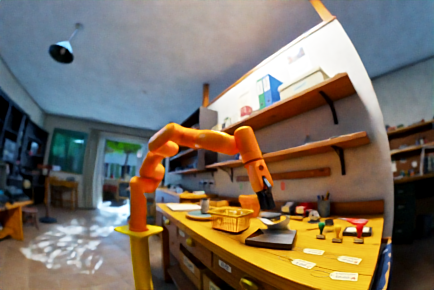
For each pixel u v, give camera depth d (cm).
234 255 38.3
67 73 177.1
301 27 133.5
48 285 43.6
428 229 63.3
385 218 45.9
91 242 152.1
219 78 240.0
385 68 151.5
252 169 53.1
